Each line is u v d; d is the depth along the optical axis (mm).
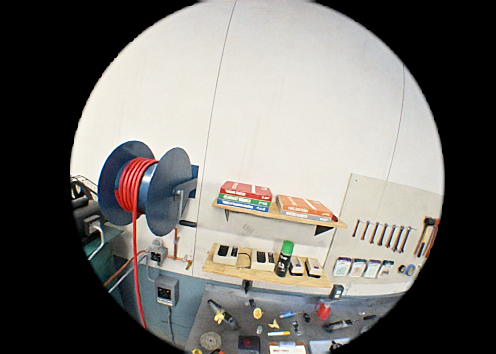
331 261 1103
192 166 1010
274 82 935
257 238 1097
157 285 1070
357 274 1087
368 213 1045
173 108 956
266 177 1029
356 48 894
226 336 838
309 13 856
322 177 1030
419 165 1018
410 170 1024
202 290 1166
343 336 891
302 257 1111
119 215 686
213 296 1115
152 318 1234
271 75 928
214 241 1100
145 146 802
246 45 897
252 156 1007
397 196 1028
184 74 922
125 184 625
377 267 1084
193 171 1016
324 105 957
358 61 909
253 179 1031
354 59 907
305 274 935
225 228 1085
